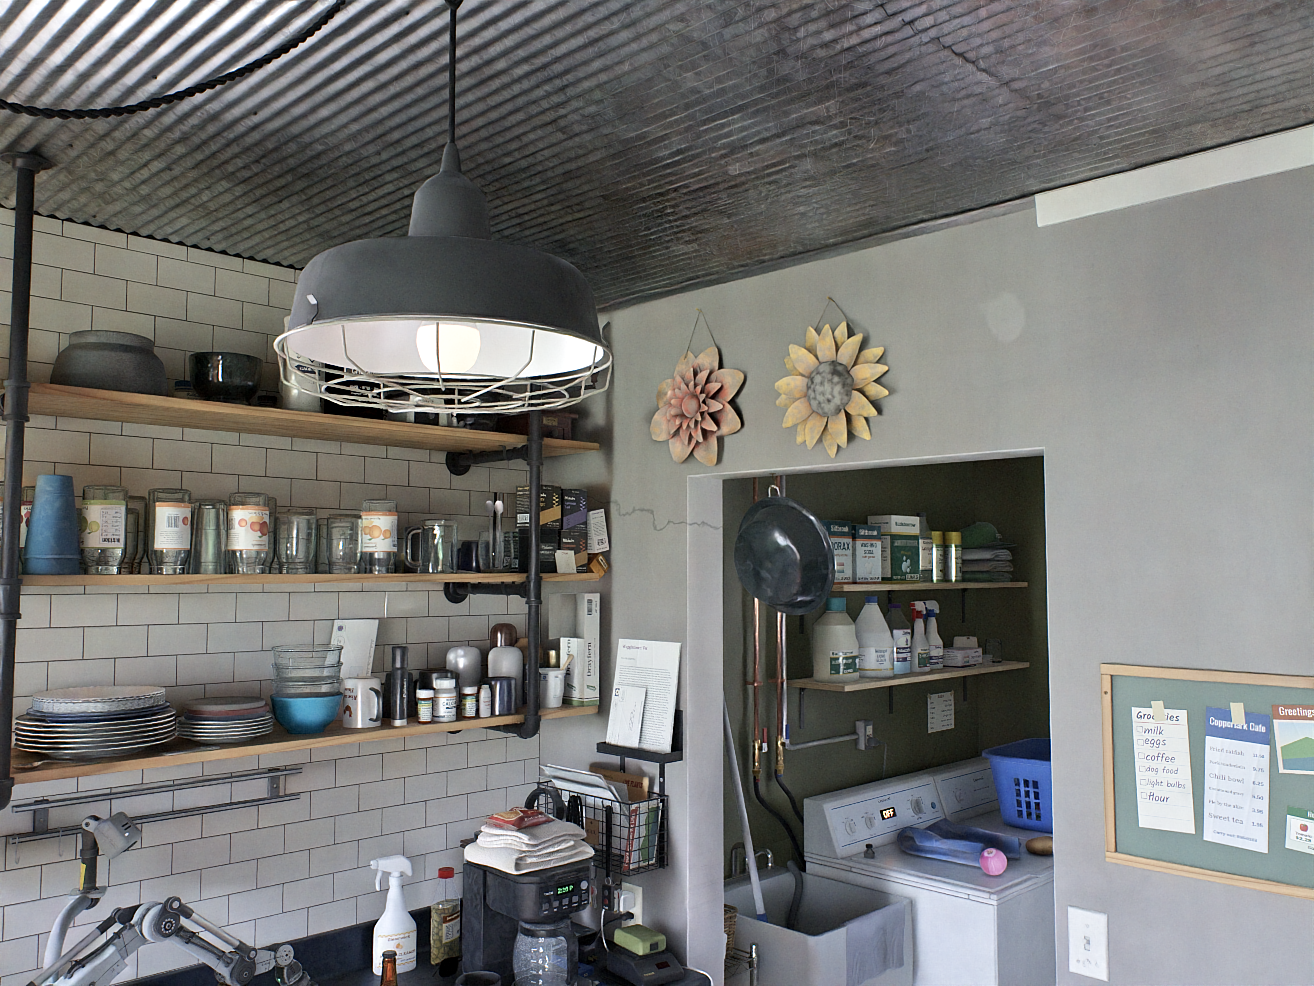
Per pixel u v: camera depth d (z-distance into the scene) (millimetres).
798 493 3892
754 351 2541
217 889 2376
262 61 912
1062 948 1959
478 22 1415
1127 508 1917
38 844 2135
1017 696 4578
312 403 2305
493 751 2908
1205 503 1826
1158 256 1901
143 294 2326
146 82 1601
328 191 2063
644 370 2799
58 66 1537
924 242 2234
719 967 2666
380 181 2001
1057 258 2031
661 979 2476
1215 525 1814
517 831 2355
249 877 2426
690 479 2677
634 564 2789
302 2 1360
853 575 3859
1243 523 1783
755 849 3421
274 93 1622
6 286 2143
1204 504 1827
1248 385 1789
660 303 2770
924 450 2210
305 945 2487
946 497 4606
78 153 1860
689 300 2698
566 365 1151
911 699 4342
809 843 3618
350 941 2565
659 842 2673
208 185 2017
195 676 2364
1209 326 1836
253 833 2438
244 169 1953
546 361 1169
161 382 2097
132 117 1727
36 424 2169
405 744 2721
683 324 2708
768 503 2595
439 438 2556
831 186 2024
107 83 1596
